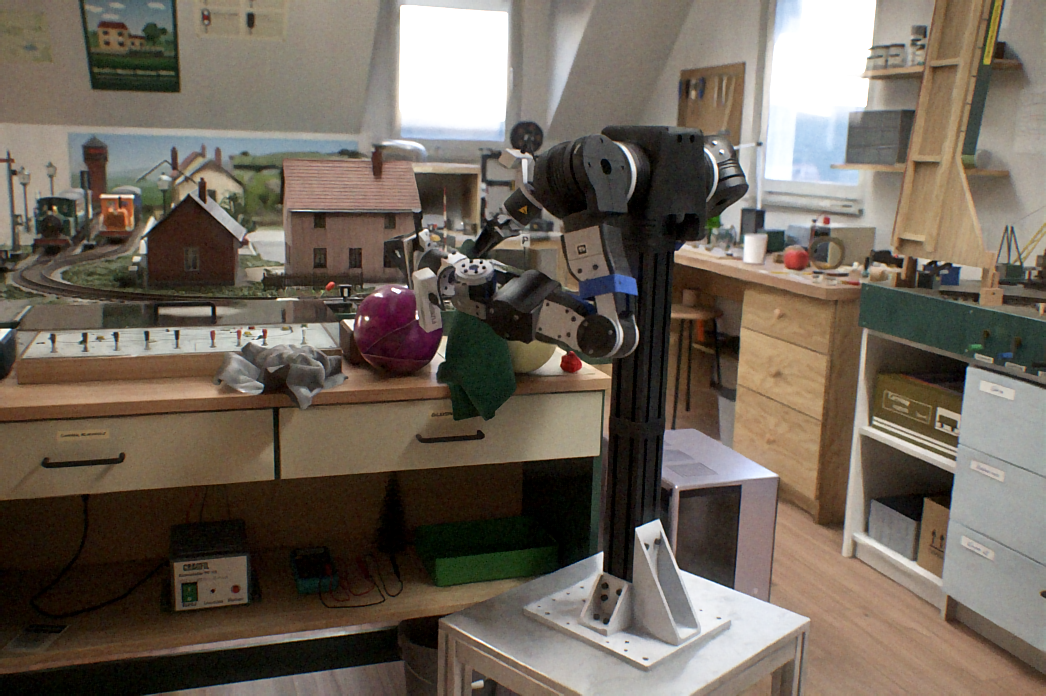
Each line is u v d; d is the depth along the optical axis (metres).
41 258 2.827
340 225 2.554
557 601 1.631
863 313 2.912
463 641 1.548
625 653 1.469
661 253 1.463
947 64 2.616
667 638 1.506
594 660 1.466
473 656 1.533
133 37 4.758
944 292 2.615
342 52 5.089
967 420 2.541
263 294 2.360
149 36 4.771
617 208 1.325
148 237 2.415
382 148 5.477
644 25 5.346
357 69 5.201
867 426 2.998
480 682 1.993
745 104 4.830
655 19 5.327
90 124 5.148
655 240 1.401
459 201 5.635
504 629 1.553
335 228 2.551
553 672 1.430
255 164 5.069
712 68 5.091
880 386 2.937
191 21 4.755
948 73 2.636
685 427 4.464
